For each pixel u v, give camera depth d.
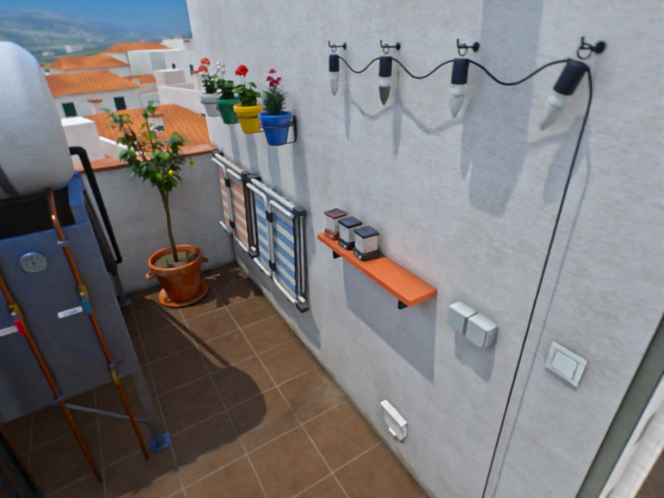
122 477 1.791
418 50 1.080
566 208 0.848
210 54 2.584
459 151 1.052
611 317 0.828
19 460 1.410
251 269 3.138
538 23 0.795
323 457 1.851
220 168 2.883
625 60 0.689
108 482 1.772
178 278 2.817
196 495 1.711
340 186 1.625
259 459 1.850
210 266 3.394
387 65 1.124
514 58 0.857
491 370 1.169
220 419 2.051
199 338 2.613
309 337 2.421
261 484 1.746
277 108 1.706
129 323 2.772
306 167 1.842
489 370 1.176
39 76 1.227
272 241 2.242
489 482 1.316
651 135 0.686
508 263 1.014
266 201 2.173
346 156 1.527
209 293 3.075
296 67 1.672
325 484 1.739
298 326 2.540
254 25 1.909
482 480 1.345
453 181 1.098
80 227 1.335
